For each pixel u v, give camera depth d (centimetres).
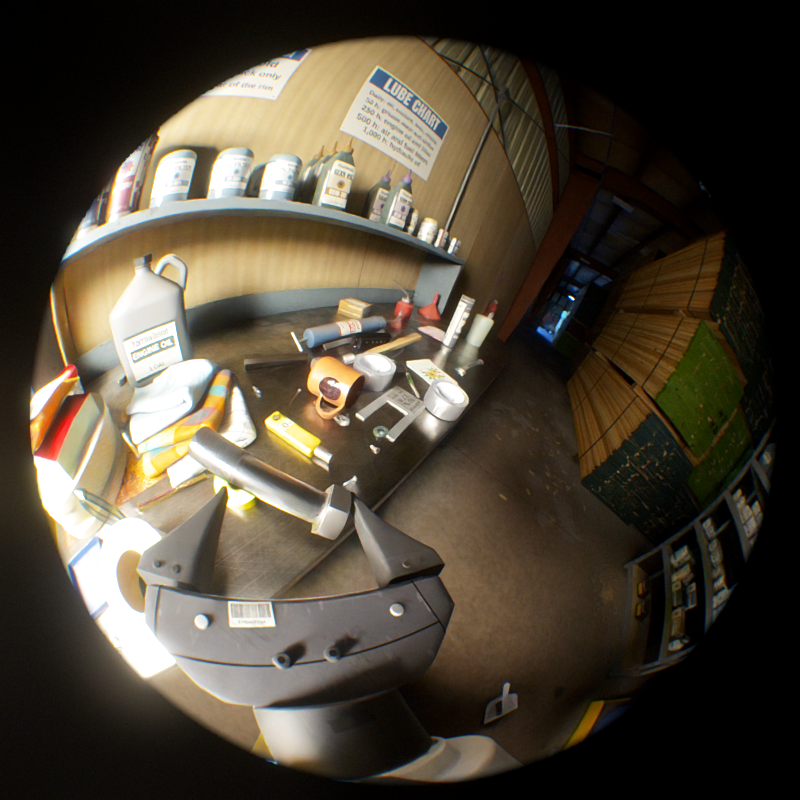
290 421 34.5
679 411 91.6
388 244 91.9
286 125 19.3
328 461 32.6
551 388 387.3
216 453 10.7
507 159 89.6
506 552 112.9
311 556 22.4
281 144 24.9
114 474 12.1
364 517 13.2
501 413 237.5
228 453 11.2
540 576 102.0
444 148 59.8
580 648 55.2
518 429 224.5
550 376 456.7
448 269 112.4
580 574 104.5
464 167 78.4
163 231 19.5
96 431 9.3
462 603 84.2
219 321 51.2
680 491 99.5
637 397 141.0
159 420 20.4
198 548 6.0
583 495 174.5
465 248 147.7
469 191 98.9
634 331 186.1
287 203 29.0
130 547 7.4
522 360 455.9
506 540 119.8
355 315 81.8
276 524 23.7
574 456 219.8
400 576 9.1
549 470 187.9
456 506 131.2
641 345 158.9
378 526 12.6
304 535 24.2
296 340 52.4
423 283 125.3
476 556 107.5
